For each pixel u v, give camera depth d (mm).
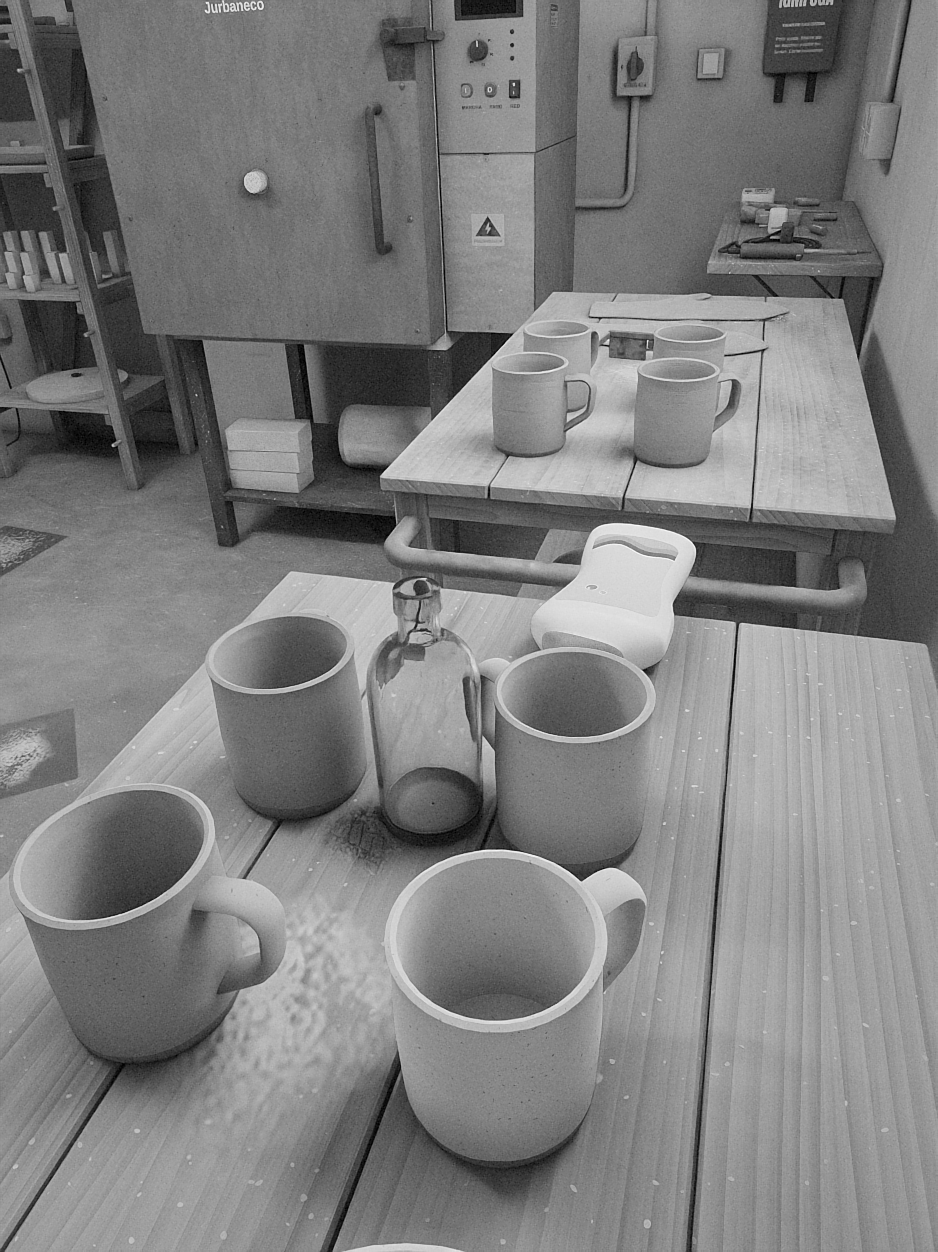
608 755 449
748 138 2597
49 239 3182
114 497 3252
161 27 2005
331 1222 350
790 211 1968
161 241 2266
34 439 3812
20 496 3293
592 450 1025
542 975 408
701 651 673
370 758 583
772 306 1530
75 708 2169
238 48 1982
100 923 357
